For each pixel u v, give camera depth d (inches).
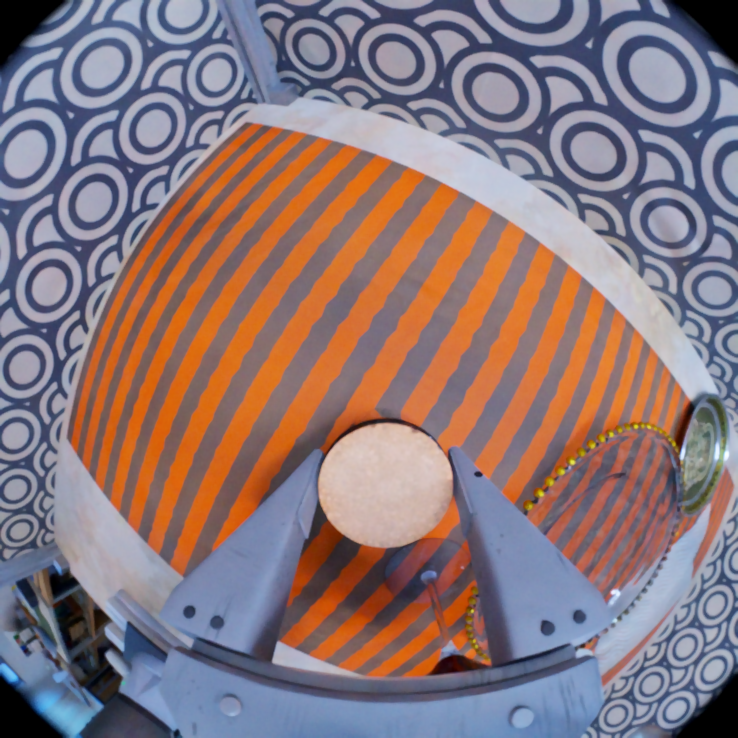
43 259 4.95
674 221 4.74
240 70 6.99
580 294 8.24
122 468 8.34
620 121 3.55
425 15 3.51
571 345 8.12
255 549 3.05
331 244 8.66
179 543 8.03
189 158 8.97
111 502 8.24
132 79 3.48
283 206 8.87
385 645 7.43
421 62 5.63
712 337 6.21
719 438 7.04
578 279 8.29
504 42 3.47
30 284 4.77
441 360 8.25
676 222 4.69
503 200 8.65
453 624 7.32
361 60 6.35
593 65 2.49
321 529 7.96
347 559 7.84
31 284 4.82
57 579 23.45
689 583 6.16
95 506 8.28
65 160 3.57
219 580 2.46
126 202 7.51
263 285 8.64
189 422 8.38
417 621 7.51
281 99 9.00
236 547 3.04
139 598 7.82
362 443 4.74
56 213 4.55
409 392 8.21
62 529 8.23
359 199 8.78
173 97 5.68
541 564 2.41
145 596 7.83
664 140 2.81
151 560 8.01
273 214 8.86
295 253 8.69
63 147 3.13
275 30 5.15
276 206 8.89
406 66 6.05
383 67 6.44
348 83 7.84
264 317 8.55
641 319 8.09
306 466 5.00
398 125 9.11
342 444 4.75
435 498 4.61
